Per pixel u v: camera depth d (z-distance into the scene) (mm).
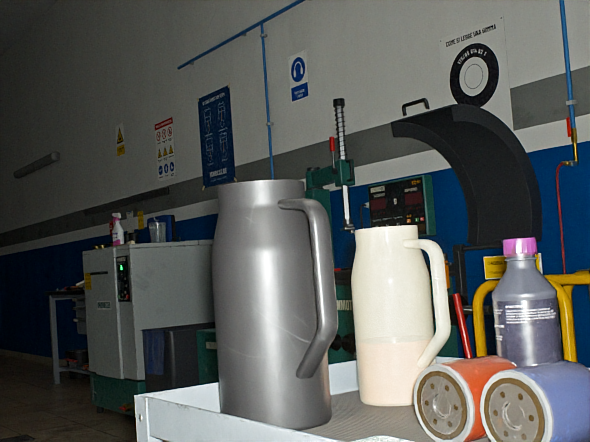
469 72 3897
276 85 5312
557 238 3503
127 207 7448
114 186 7697
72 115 8623
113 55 7626
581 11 3371
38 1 8906
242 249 858
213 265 893
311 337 866
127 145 7407
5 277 11060
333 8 4779
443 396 747
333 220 4837
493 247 3624
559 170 3484
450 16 3993
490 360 767
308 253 875
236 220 871
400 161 4328
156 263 5234
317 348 823
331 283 820
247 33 5598
